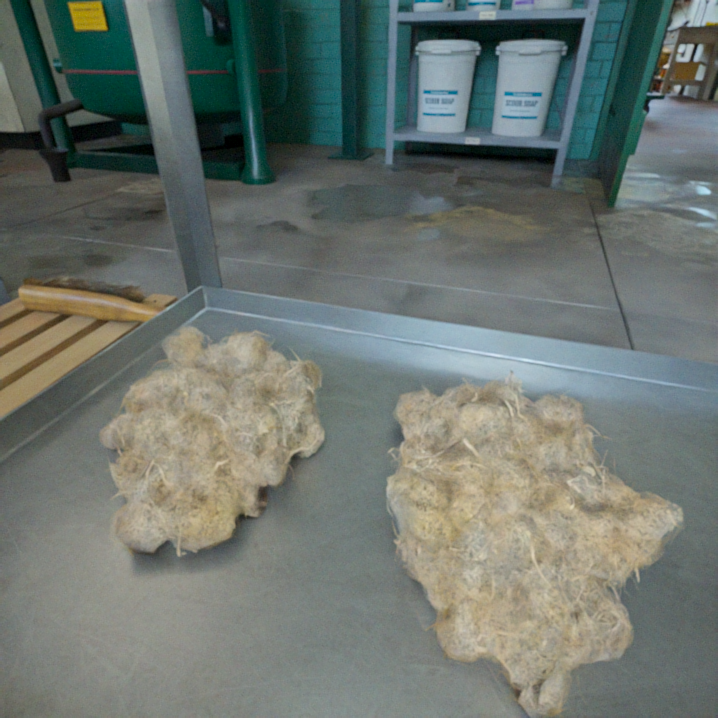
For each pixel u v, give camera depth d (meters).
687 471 0.407
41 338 0.732
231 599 0.311
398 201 1.776
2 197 1.815
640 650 0.284
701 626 0.296
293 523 0.361
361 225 1.523
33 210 1.663
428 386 0.512
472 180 2.080
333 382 0.518
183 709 0.258
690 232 1.469
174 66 0.511
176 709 0.258
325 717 0.255
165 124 0.539
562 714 0.257
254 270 1.201
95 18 1.719
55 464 0.413
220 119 2.065
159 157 0.539
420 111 2.353
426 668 0.276
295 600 0.310
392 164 2.384
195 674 0.273
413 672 0.274
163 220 1.565
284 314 0.631
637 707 0.259
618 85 2.206
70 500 0.379
